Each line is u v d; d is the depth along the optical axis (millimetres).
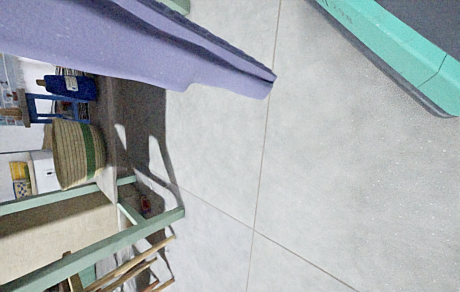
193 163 852
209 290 880
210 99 732
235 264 742
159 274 1243
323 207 491
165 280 1190
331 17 343
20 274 895
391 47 215
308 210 519
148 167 1175
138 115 1190
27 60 2553
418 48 185
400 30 191
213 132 741
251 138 623
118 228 1208
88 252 632
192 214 904
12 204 881
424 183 363
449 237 351
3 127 2502
